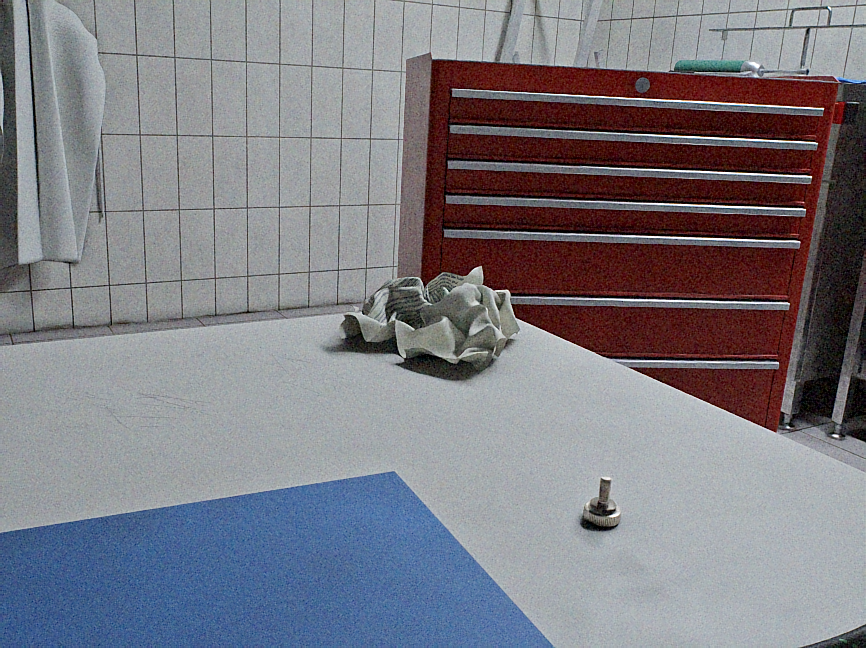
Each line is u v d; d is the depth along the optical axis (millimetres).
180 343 706
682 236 1376
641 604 376
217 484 466
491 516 447
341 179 3125
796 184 1374
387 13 3045
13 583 363
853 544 437
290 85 2936
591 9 2817
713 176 1341
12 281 2654
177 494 452
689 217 1369
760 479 508
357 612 356
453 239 1335
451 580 382
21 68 2417
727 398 1468
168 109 2753
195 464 488
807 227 1396
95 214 2725
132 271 2831
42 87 2462
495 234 1327
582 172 1315
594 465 515
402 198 1718
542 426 571
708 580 398
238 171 2923
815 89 1333
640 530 441
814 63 2618
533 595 379
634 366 1417
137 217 2794
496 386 644
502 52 3226
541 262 1362
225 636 336
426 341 697
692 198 1356
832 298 2142
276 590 368
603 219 1354
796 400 2223
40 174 2548
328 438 534
